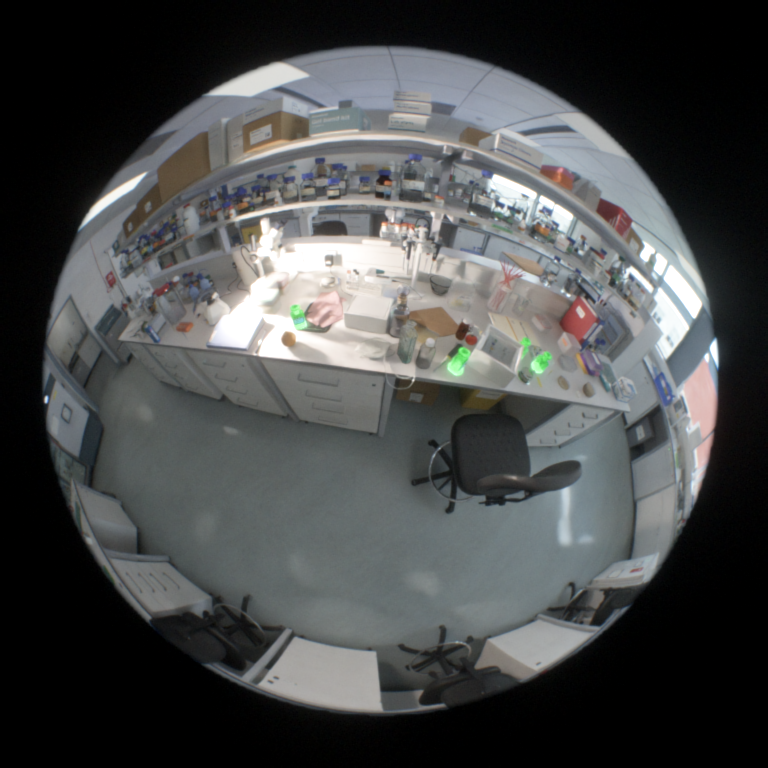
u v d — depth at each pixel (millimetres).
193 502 1053
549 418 1011
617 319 871
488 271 1041
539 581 780
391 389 948
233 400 1460
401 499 1303
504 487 545
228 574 778
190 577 607
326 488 1316
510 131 731
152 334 773
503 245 2710
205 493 1130
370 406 1130
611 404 764
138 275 1685
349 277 1028
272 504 1199
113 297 1198
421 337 835
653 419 1147
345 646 547
